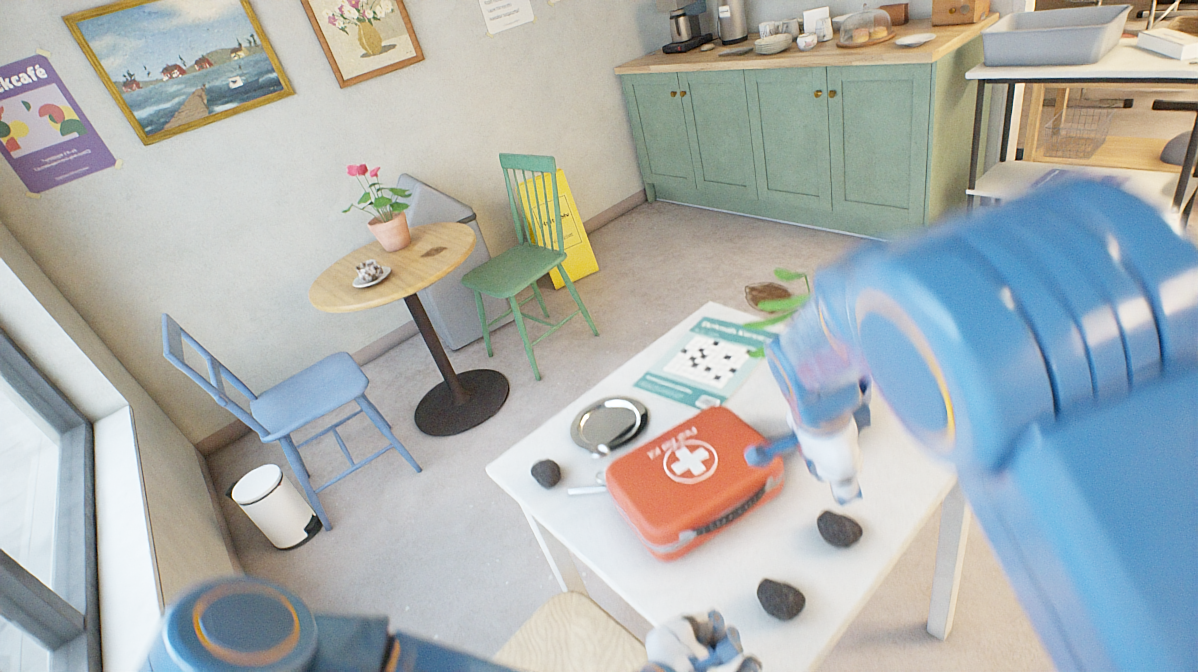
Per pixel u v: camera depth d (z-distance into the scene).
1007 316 0.186
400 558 1.990
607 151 3.791
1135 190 0.194
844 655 1.407
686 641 0.616
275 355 2.855
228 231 2.579
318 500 2.134
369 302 1.990
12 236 2.111
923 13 2.730
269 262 2.720
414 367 3.010
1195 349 0.187
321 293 2.161
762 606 0.782
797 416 0.571
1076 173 0.212
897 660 1.370
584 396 1.274
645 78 3.478
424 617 1.776
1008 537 0.221
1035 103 2.737
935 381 0.204
